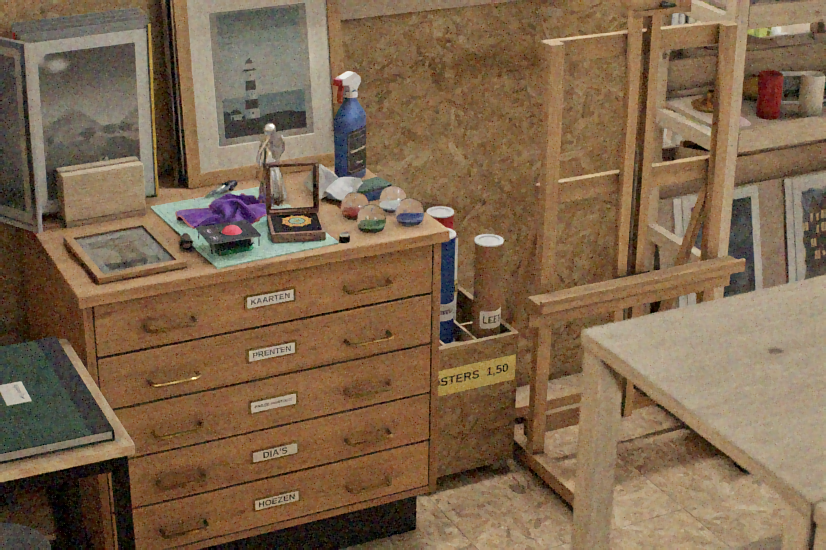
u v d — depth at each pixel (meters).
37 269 3.696
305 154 3.992
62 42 3.527
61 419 2.939
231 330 3.494
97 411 2.970
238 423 3.594
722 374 1.597
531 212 4.531
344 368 3.672
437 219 4.276
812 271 4.985
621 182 4.072
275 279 3.497
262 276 3.479
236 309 3.480
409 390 3.782
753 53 4.698
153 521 3.587
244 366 3.544
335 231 3.623
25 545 3.185
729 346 1.657
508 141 4.403
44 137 3.591
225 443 3.598
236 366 3.535
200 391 3.525
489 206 4.456
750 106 4.530
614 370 1.688
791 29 8.794
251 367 3.554
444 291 4.137
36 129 3.575
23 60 3.337
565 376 4.822
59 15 3.678
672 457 4.371
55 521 3.683
